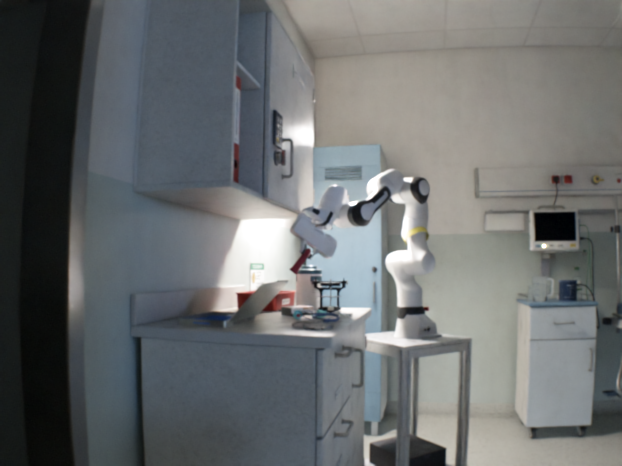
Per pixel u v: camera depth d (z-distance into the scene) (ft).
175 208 5.335
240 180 5.138
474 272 11.033
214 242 6.330
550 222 9.688
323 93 12.242
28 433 3.610
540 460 7.818
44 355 3.605
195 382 4.230
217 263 6.409
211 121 4.361
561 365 8.883
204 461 4.157
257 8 5.166
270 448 4.020
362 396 6.380
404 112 11.705
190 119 4.416
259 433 4.053
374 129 11.855
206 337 4.217
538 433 9.251
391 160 11.699
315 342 3.980
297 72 6.267
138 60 4.573
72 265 3.636
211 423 4.166
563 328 8.934
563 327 8.936
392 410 11.230
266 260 8.379
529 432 9.024
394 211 11.593
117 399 4.156
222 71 4.375
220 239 6.518
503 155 11.055
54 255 3.639
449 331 11.069
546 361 8.965
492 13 9.624
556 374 8.892
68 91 3.733
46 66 3.825
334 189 6.323
